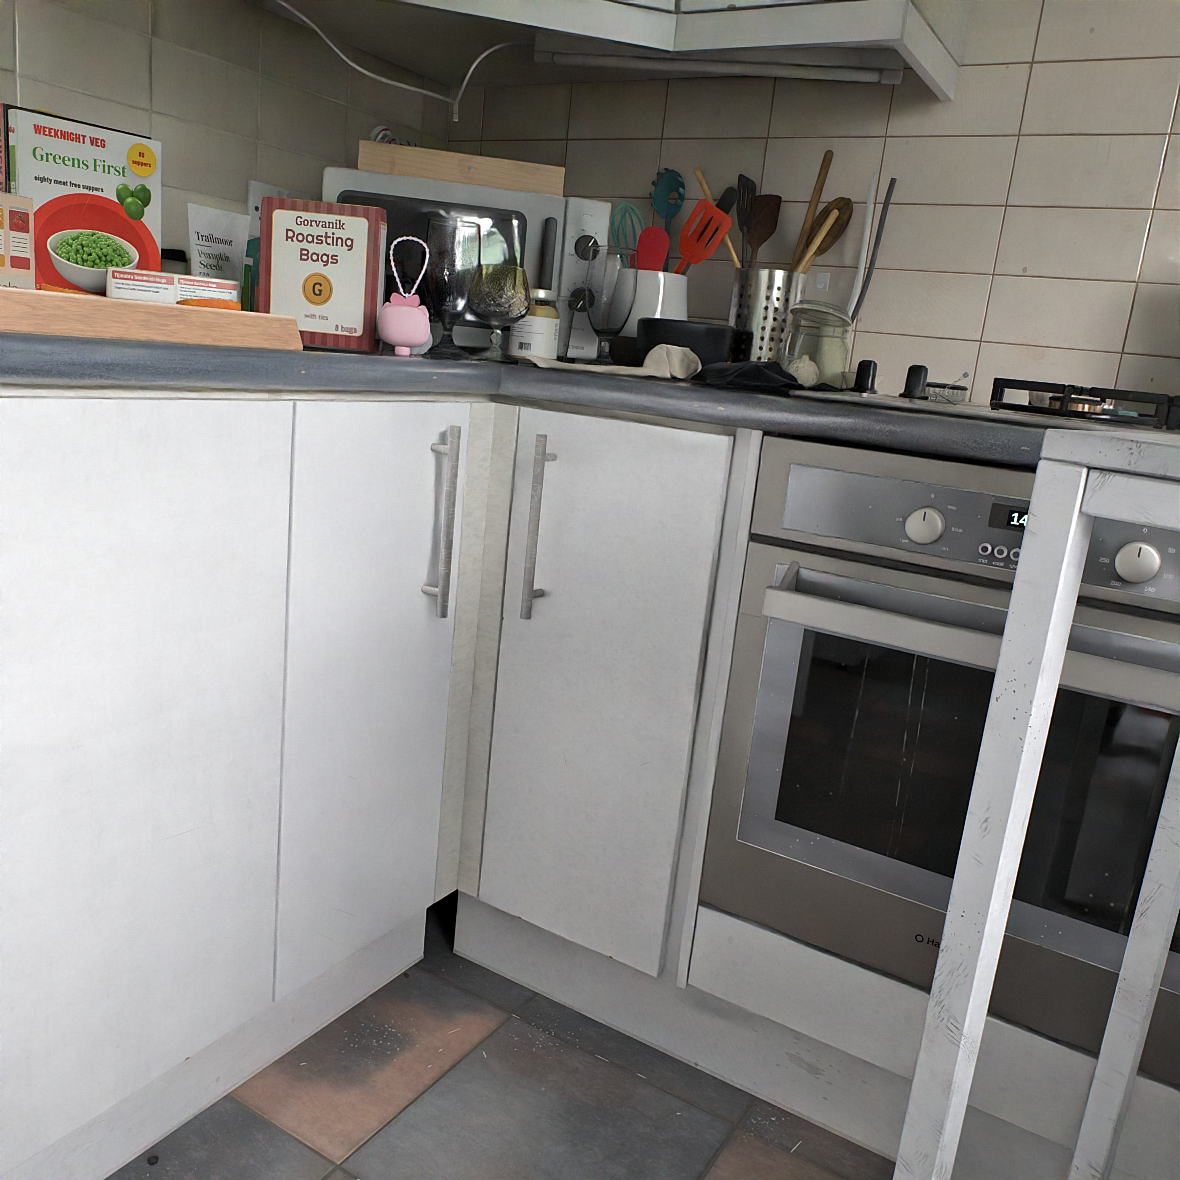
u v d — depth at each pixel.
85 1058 1.005
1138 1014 0.870
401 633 1.289
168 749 1.015
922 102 1.594
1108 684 0.977
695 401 1.190
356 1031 1.414
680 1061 1.422
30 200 1.246
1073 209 1.510
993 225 1.569
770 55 1.539
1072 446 0.526
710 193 1.792
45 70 1.368
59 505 0.865
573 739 1.374
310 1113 1.260
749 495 1.196
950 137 1.581
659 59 1.574
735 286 1.673
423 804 1.406
